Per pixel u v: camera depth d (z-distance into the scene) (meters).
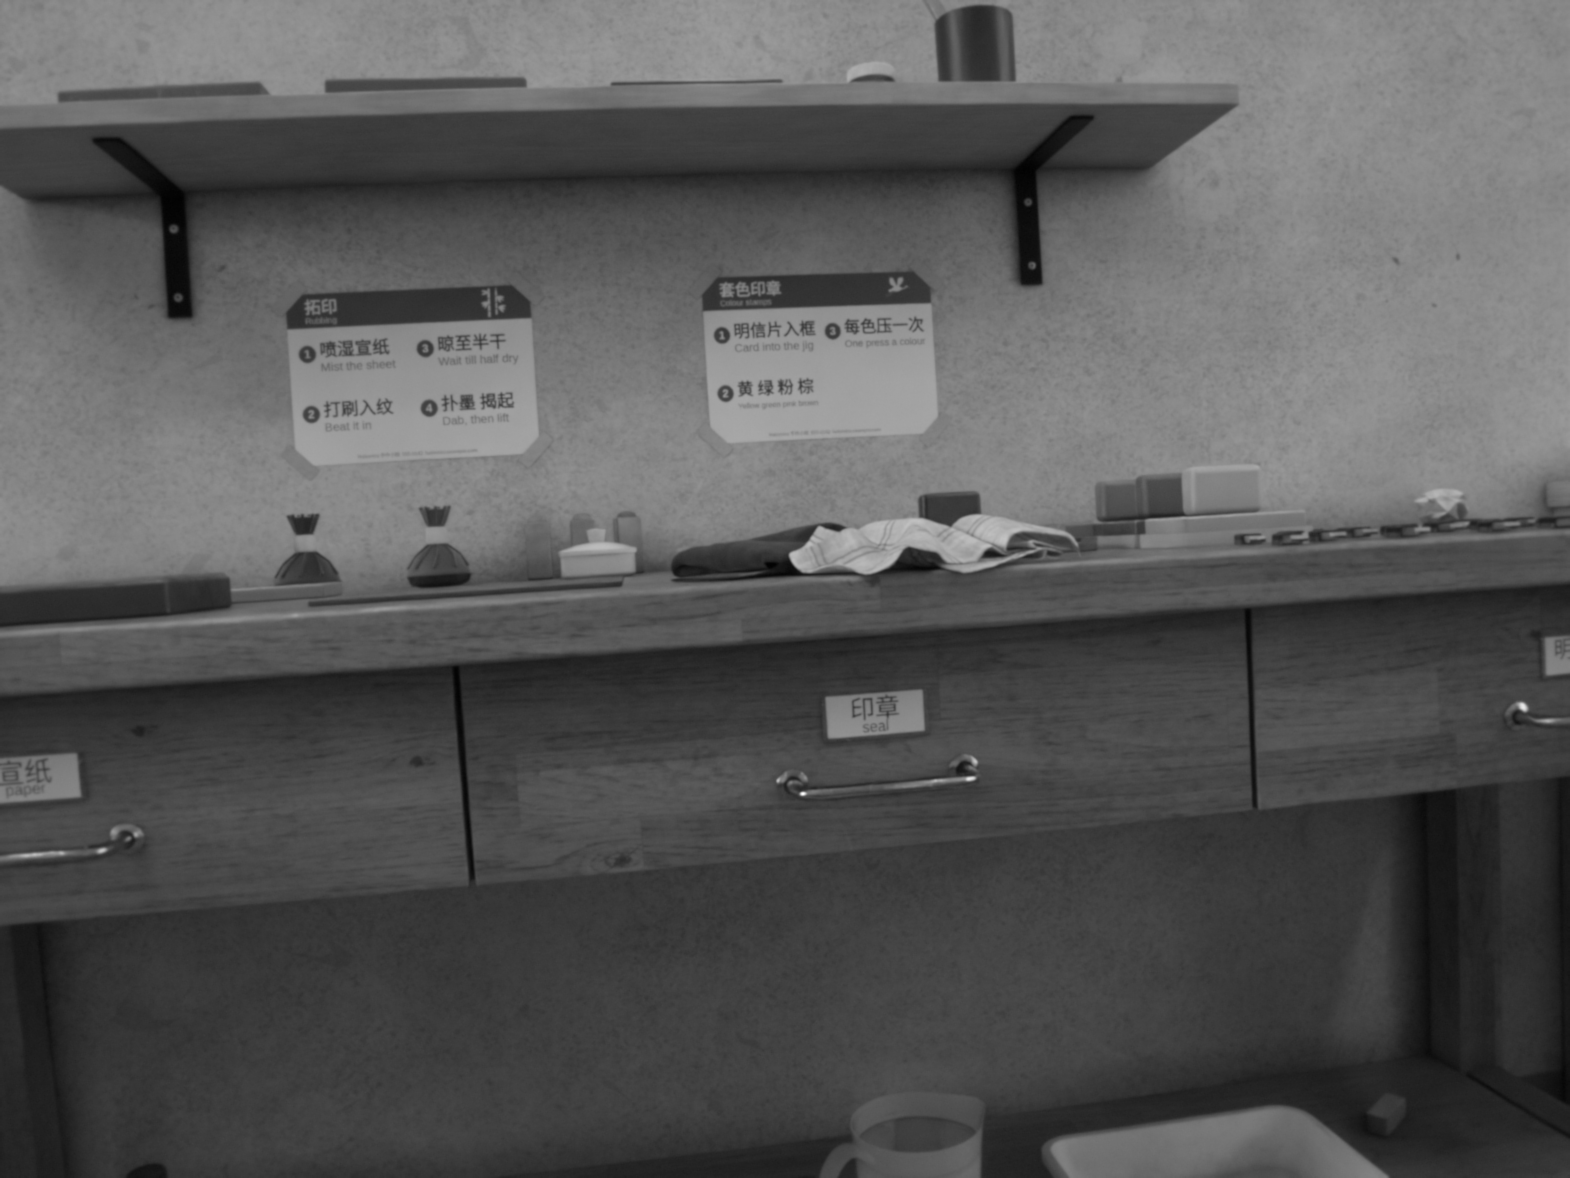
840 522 1.324
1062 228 1.345
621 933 1.309
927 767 0.772
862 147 1.230
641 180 1.283
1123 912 1.383
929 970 1.356
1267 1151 1.193
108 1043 1.243
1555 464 1.436
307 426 1.247
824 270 1.312
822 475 1.320
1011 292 1.340
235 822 0.718
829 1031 1.343
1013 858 1.364
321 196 1.241
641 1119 1.319
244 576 1.245
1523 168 1.417
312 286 1.243
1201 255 1.367
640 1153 1.320
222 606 0.878
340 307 1.247
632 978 1.312
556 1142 1.308
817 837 0.765
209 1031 1.256
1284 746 0.804
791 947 1.334
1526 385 1.428
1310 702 0.805
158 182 1.172
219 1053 1.258
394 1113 1.284
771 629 0.709
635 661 0.746
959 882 1.356
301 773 0.722
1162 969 1.392
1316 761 0.807
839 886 1.339
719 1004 1.326
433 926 1.283
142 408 1.226
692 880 1.317
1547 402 1.432
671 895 1.315
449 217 1.259
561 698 0.741
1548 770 0.831
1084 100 1.135
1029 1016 1.373
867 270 1.318
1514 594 0.823
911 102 1.114
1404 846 1.427
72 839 0.706
